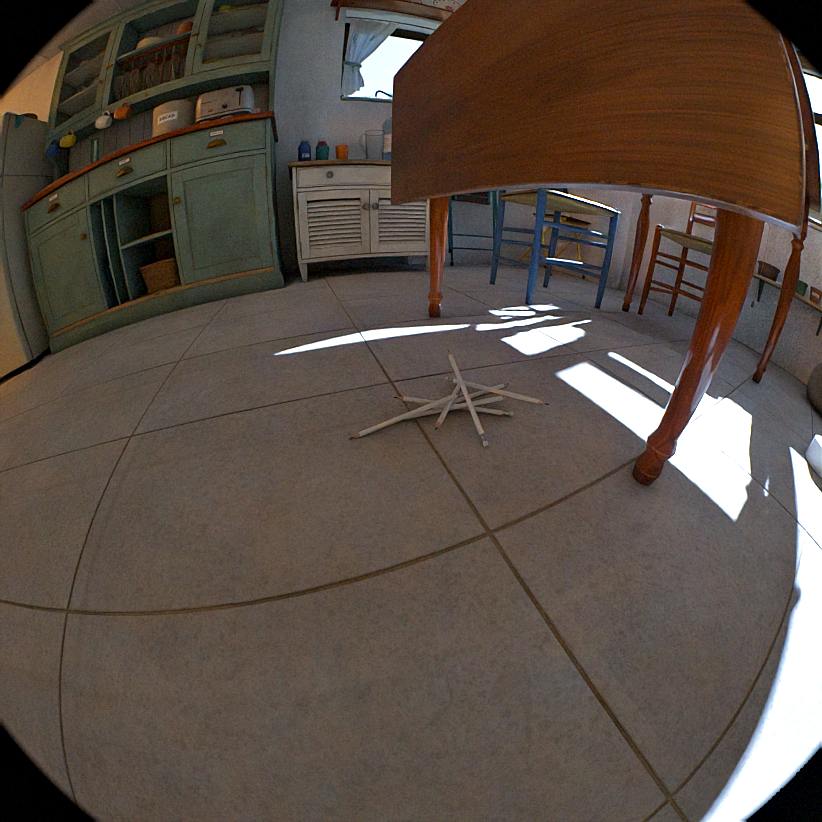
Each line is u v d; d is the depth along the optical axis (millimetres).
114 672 107
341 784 94
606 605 209
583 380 571
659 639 168
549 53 158
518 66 202
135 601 174
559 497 322
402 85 462
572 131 197
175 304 1119
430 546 273
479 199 1761
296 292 1211
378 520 297
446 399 444
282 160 1283
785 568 168
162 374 568
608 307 1232
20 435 323
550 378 571
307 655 179
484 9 172
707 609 175
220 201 978
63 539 191
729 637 140
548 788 84
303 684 158
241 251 1152
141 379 549
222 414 442
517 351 678
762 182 71
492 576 246
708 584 197
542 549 267
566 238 1227
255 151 910
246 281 1230
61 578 151
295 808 69
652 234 1578
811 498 238
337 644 190
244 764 90
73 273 748
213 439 388
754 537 225
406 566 256
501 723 137
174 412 441
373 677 170
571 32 118
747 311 1087
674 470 348
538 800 77
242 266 1192
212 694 132
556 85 179
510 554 264
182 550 237
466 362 615
